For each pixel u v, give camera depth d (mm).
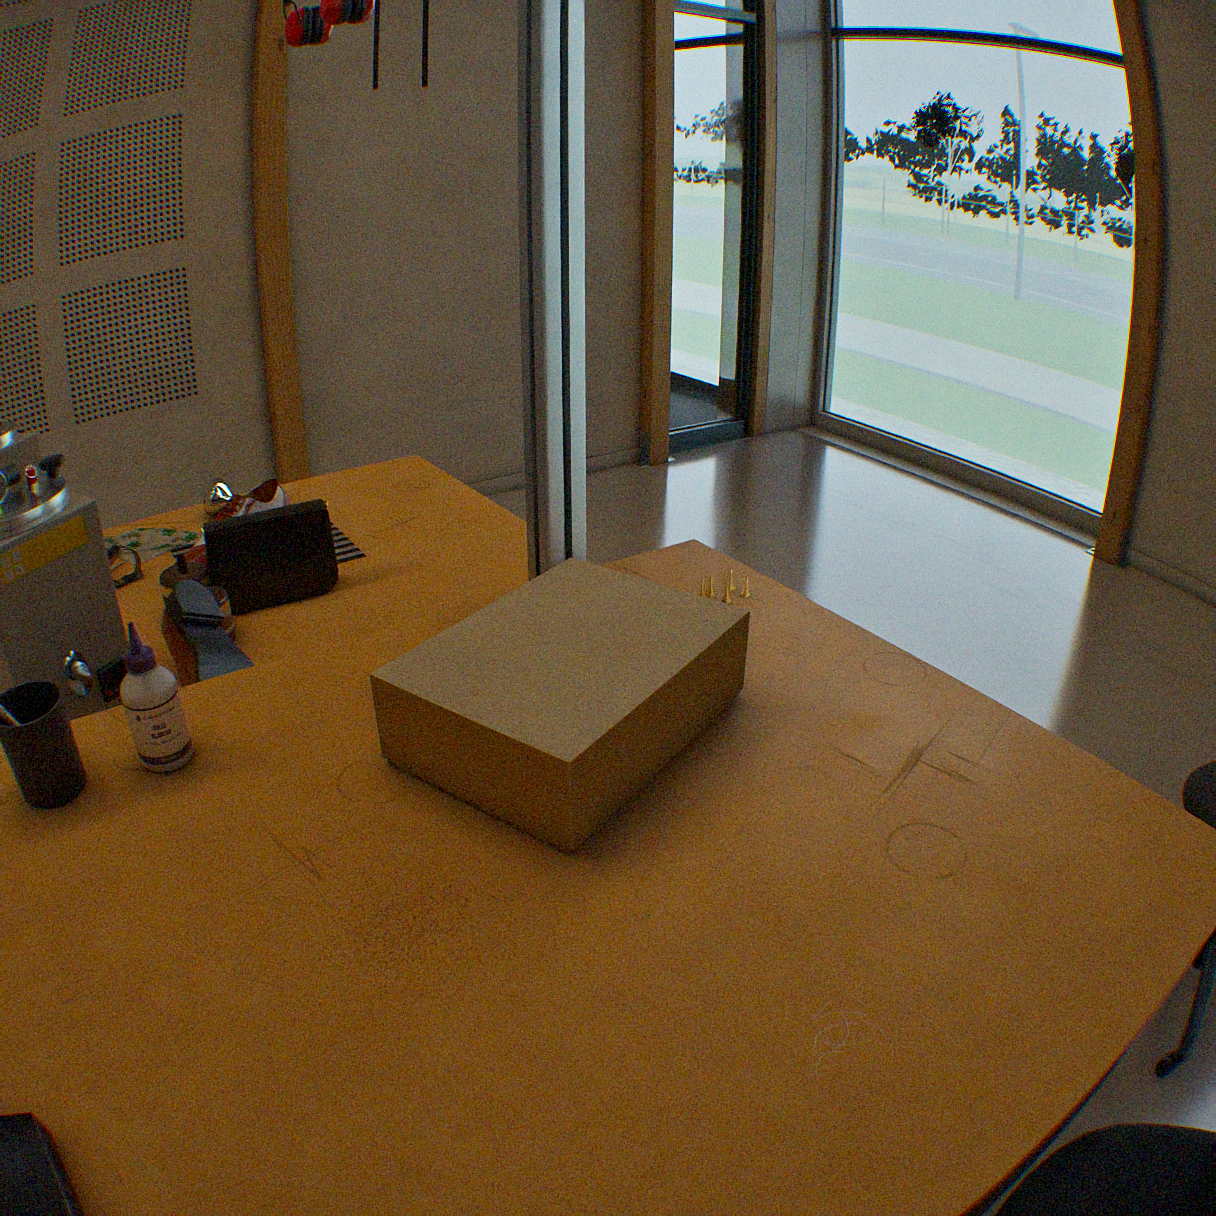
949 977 600
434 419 3721
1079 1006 552
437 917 669
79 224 2563
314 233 3113
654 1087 530
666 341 4117
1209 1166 629
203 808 770
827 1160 467
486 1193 451
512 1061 549
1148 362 2991
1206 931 587
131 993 565
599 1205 446
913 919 657
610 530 3653
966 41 3340
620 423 4272
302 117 2881
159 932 628
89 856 696
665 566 1231
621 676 794
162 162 2652
